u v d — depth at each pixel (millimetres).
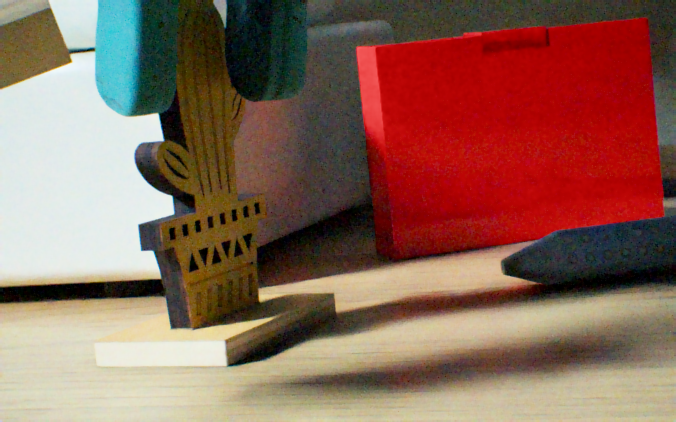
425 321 457
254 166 578
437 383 382
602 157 589
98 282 591
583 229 491
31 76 375
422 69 570
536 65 580
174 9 422
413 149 571
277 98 449
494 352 409
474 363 399
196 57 448
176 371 424
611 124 589
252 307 466
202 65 451
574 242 488
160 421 372
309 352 432
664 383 359
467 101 575
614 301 458
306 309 461
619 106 589
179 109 440
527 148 582
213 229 452
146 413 381
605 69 587
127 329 451
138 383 414
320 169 635
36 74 375
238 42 453
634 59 589
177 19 423
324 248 619
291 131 610
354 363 413
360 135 677
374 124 576
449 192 576
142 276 538
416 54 569
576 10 897
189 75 445
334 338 447
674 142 890
